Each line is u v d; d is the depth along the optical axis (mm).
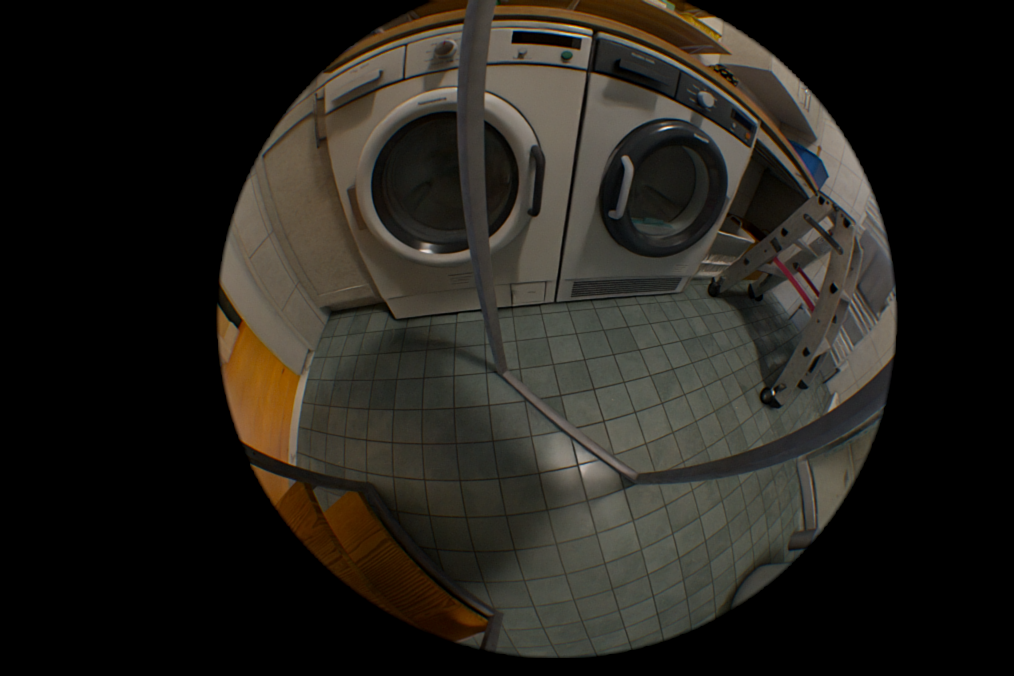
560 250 627
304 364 474
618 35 177
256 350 372
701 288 1006
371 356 578
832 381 587
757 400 605
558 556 309
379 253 467
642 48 190
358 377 520
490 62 205
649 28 261
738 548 238
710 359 721
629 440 525
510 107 285
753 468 150
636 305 859
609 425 551
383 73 131
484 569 259
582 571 279
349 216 352
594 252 657
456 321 718
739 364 715
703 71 212
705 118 330
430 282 597
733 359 729
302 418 349
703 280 1059
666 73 239
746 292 1075
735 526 303
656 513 384
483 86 133
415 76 177
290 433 286
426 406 520
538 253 618
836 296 295
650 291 869
